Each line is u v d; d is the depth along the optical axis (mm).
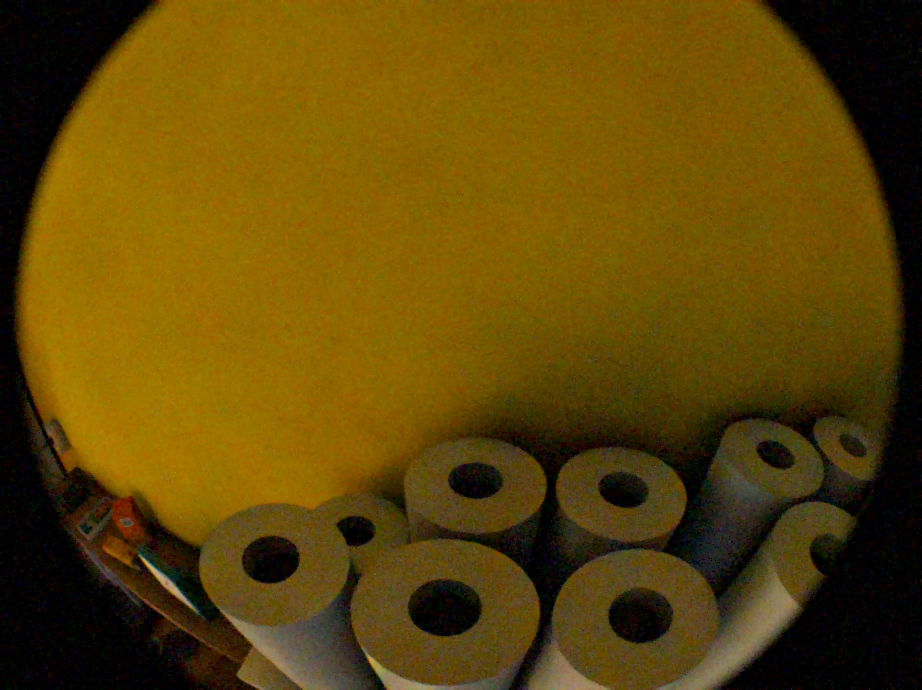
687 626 149
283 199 313
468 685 138
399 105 270
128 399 484
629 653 143
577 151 261
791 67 185
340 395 376
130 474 597
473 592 198
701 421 318
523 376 333
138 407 482
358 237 315
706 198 252
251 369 389
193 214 335
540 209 282
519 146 267
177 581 432
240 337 376
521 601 187
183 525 607
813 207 227
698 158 242
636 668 132
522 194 280
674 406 318
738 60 200
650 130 243
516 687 237
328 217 313
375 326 341
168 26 255
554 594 279
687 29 202
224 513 528
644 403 322
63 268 424
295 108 281
